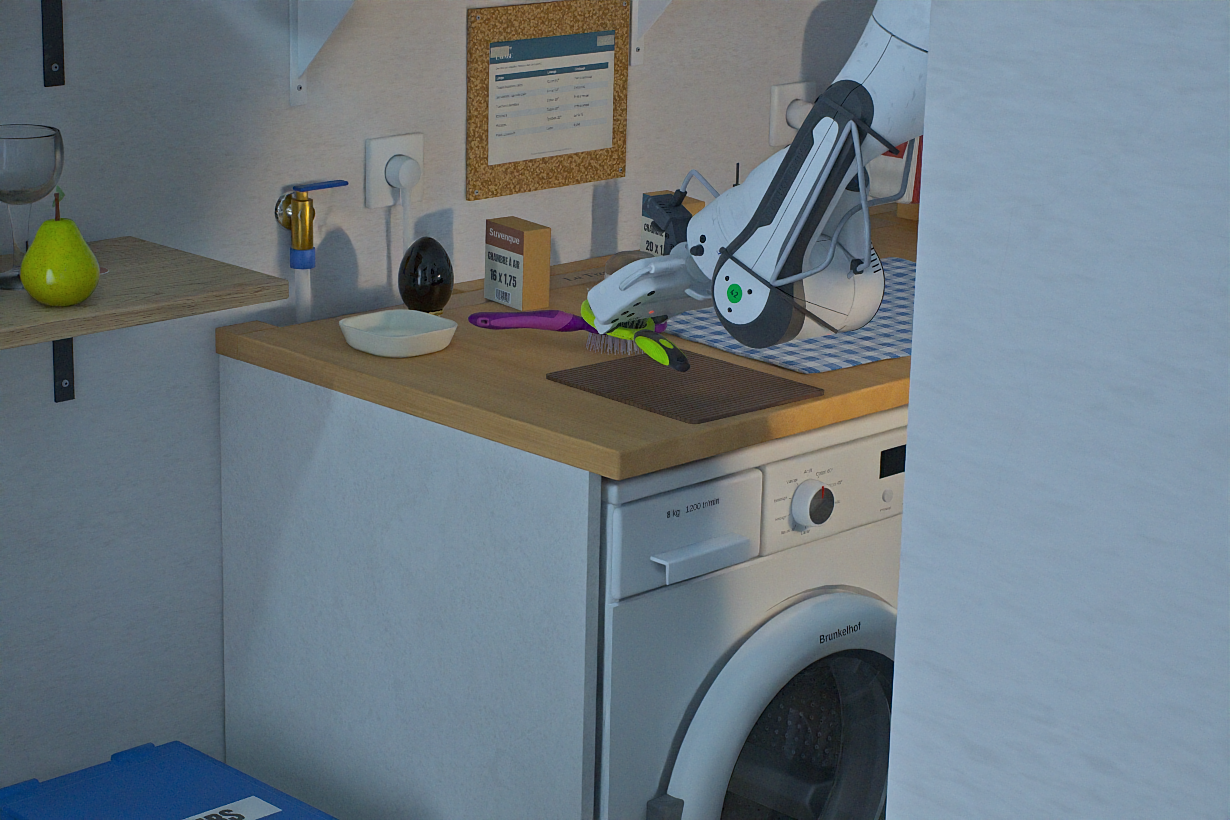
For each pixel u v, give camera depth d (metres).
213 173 2.963
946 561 0.667
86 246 2.569
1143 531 0.623
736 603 2.802
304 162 3.050
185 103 2.917
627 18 3.354
